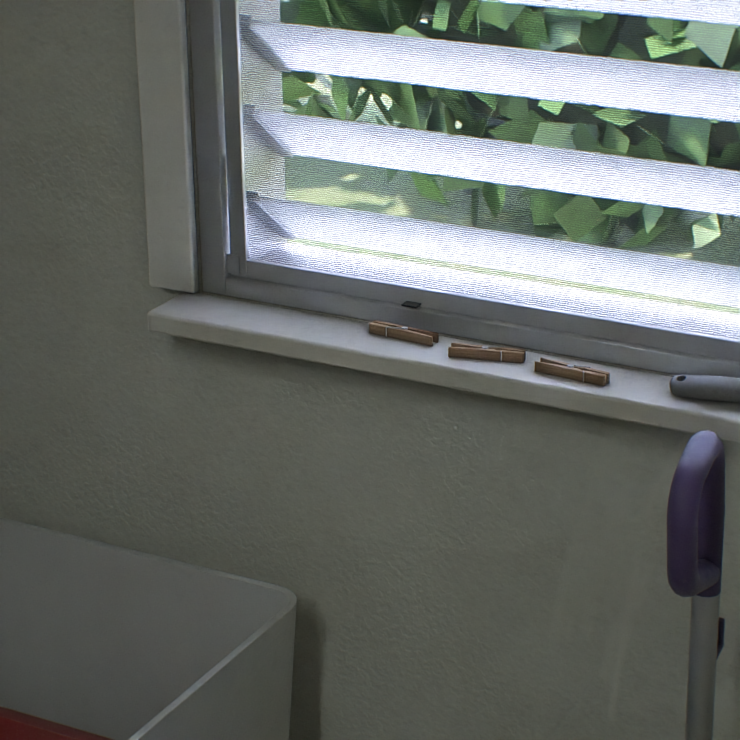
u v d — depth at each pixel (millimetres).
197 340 2172
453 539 2101
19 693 2368
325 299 2083
